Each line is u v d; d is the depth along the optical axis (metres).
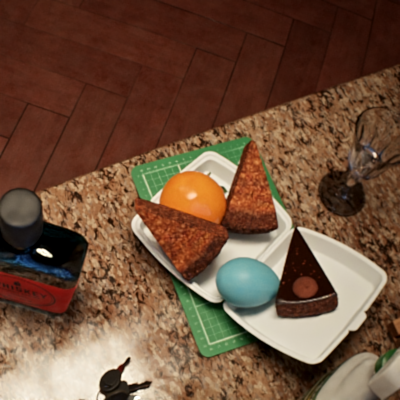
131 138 2.048
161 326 0.912
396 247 0.965
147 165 0.994
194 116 2.084
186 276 0.888
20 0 2.222
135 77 2.126
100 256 0.944
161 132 2.059
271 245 0.931
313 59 2.184
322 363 0.901
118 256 0.945
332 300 0.844
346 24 2.247
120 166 0.995
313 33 2.224
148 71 2.136
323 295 0.841
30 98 2.085
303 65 2.172
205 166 0.983
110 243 0.952
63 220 0.961
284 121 1.033
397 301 0.935
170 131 2.061
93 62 2.141
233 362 0.898
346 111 1.045
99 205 0.971
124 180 0.987
